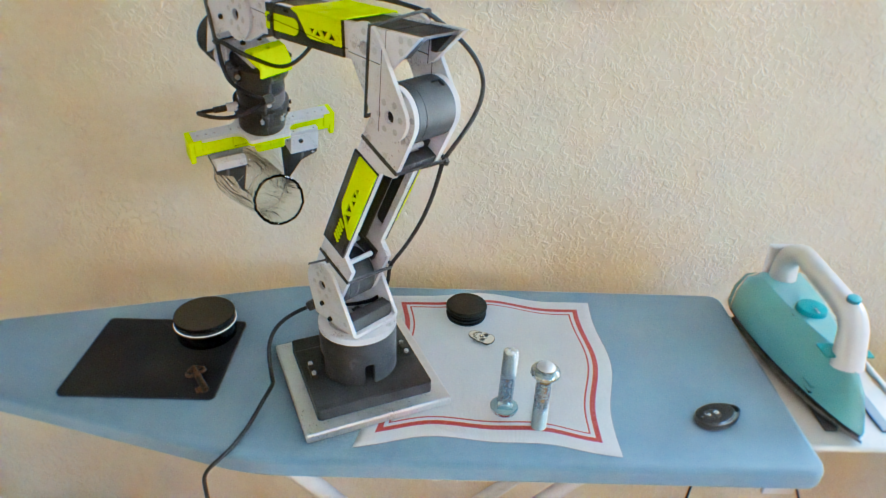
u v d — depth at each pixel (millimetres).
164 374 846
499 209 1115
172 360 871
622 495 1454
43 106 1034
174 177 1091
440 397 810
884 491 1441
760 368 895
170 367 858
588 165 1075
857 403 790
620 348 924
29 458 1415
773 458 755
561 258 1161
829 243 1141
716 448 766
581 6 954
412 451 750
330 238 730
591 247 1149
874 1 947
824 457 1392
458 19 965
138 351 885
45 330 925
